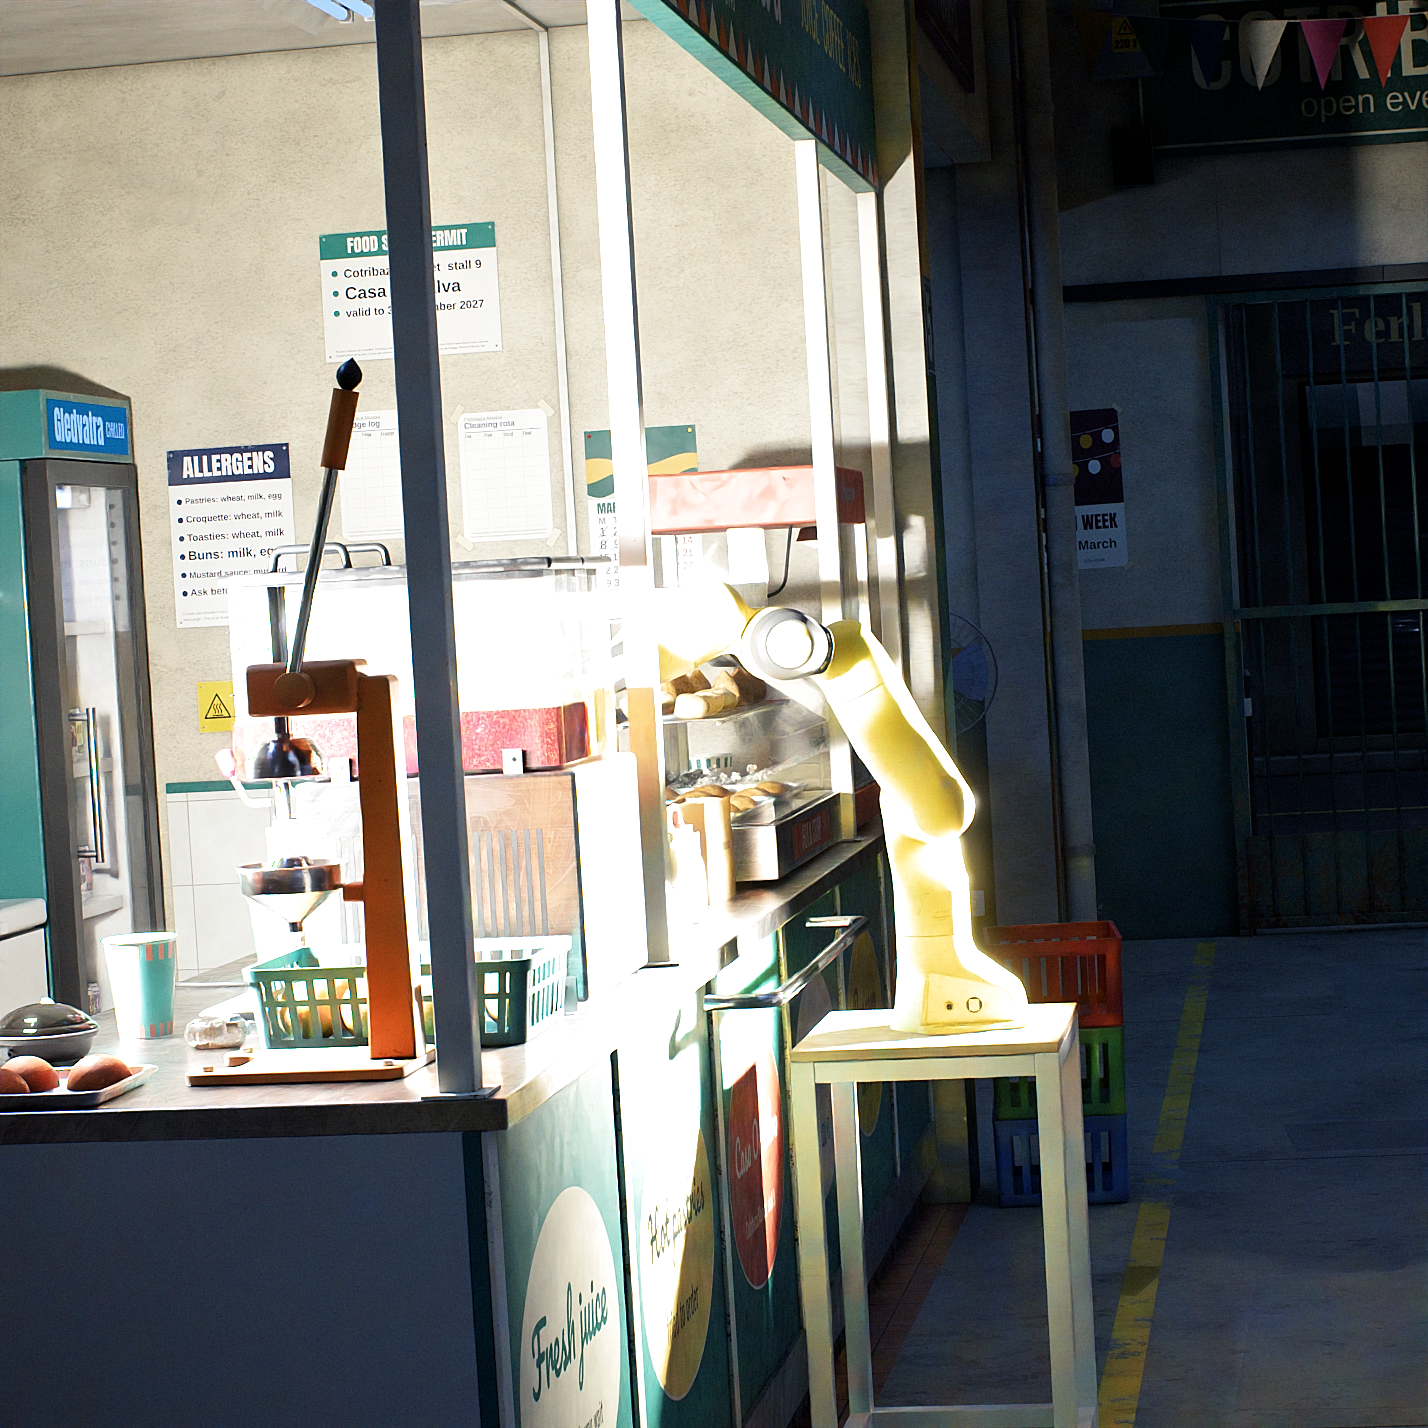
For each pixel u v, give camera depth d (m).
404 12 3.628
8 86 8.304
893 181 7.939
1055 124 13.297
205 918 8.310
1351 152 13.135
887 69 7.930
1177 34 13.173
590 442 8.128
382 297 8.185
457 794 3.657
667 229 8.081
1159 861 13.351
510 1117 3.662
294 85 8.199
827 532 6.902
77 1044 4.108
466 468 8.174
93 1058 3.861
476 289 8.150
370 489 8.210
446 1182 3.662
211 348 8.255
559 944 4.221
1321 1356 6.256
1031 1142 8.805
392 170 3.637
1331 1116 8.927
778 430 8.062
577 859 4.348
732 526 6.987
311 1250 3.687
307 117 8.197
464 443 8.172
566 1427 3.986
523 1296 3.811
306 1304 3.691
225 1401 3.709
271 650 3.916
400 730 3.916
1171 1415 5.891
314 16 7.399
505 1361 3.675
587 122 8.099
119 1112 3.713
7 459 7.624
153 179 8.259
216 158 8.234
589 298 8.115
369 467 8.208
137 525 8.199
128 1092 3.842
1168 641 13.312
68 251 8.298
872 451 7.901
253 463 8.247
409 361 3.642
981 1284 7.081
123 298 8.282
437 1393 3.673
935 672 7.970
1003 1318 6.745
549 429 8.141
